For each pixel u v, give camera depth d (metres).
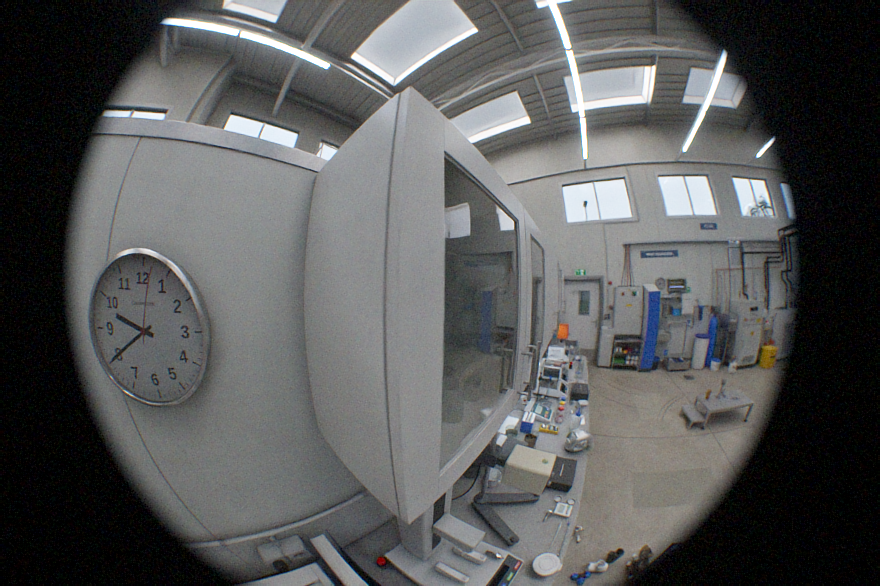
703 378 1.261
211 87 1.213
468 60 2.580
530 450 0.508
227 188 0.240
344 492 0.360
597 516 0.499
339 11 1.250
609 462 1.030
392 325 0.174
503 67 2.458
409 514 0.158
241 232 0.273
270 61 1.774
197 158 0.176
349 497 0.366
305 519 0.226
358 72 2.655
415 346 0.186
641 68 1.310
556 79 2.583
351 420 0.230
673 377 1.878
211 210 0.221
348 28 1.668
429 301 0.204
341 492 0.353
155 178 0.110
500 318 0.579
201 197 0.201
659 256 2.820
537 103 3.418
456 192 0.469
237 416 0.225
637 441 1.093
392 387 0.172
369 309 0.197
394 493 0.170
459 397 0.543
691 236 2.166
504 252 0.581
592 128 3.646
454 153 0.253
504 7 1.255
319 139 3.822
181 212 0.171
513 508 0.480
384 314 0.183
